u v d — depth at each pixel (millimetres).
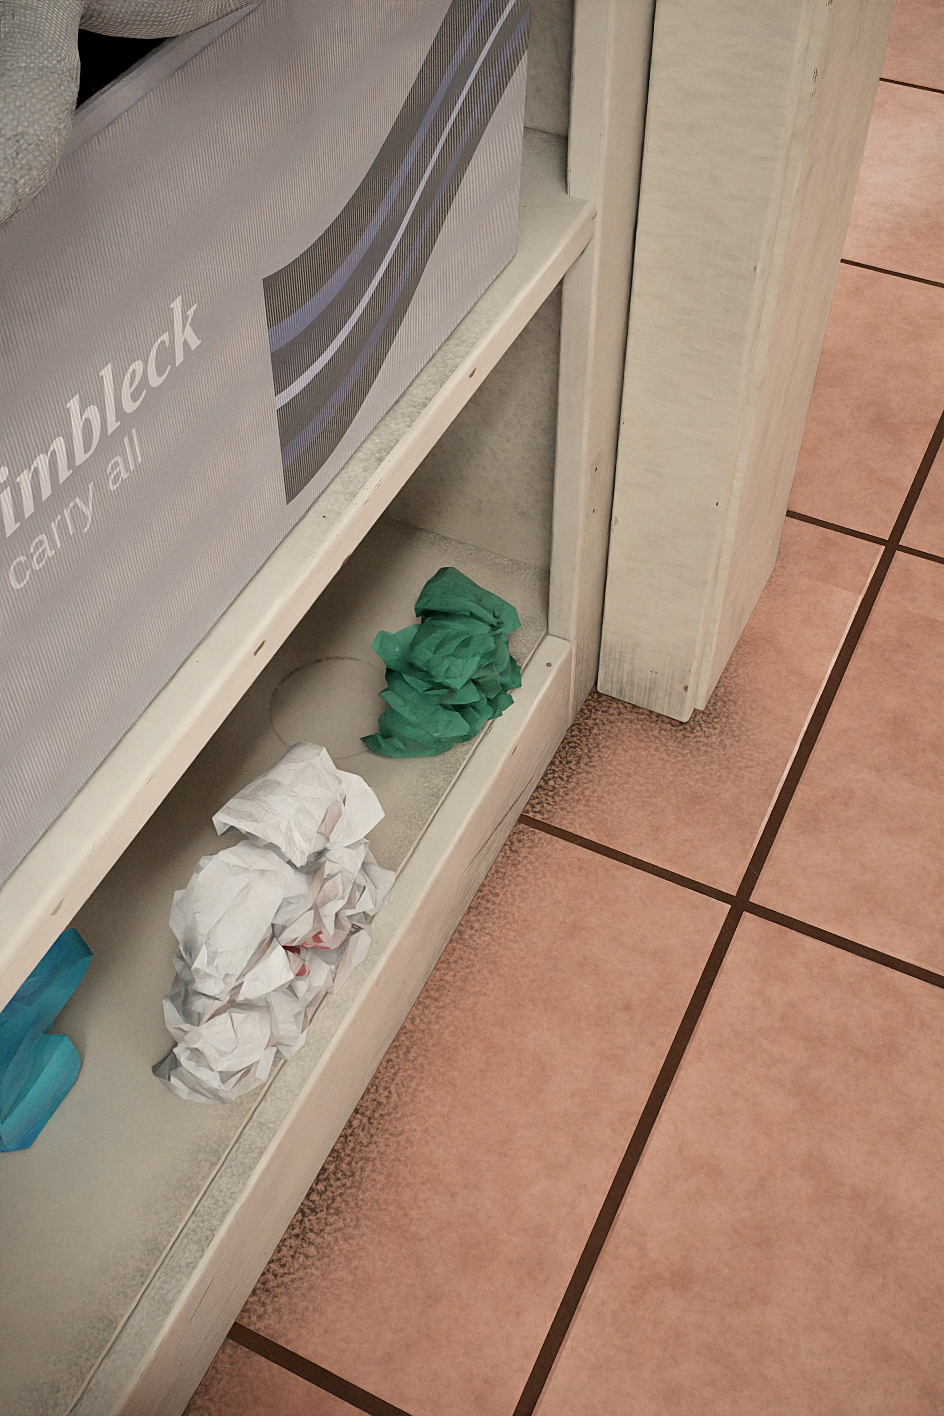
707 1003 809
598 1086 778
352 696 839
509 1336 696
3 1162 661
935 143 1403
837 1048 791
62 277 329
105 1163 660
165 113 343
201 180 367
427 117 476
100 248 338
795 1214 732
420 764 807
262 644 476
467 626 736
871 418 1136
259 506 467
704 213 662
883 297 1240
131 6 301
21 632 367
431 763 807
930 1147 754
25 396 333
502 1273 715
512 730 822
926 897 852
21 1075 631
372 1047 760
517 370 796
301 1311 704
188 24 318
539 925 843
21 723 383
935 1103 770
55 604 377
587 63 592
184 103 348
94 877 427
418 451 546
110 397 365
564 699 894
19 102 270
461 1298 707
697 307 701
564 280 677
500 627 770
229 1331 700
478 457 860
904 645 981
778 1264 716
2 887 411
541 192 644
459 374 561
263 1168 660
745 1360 687
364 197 455
